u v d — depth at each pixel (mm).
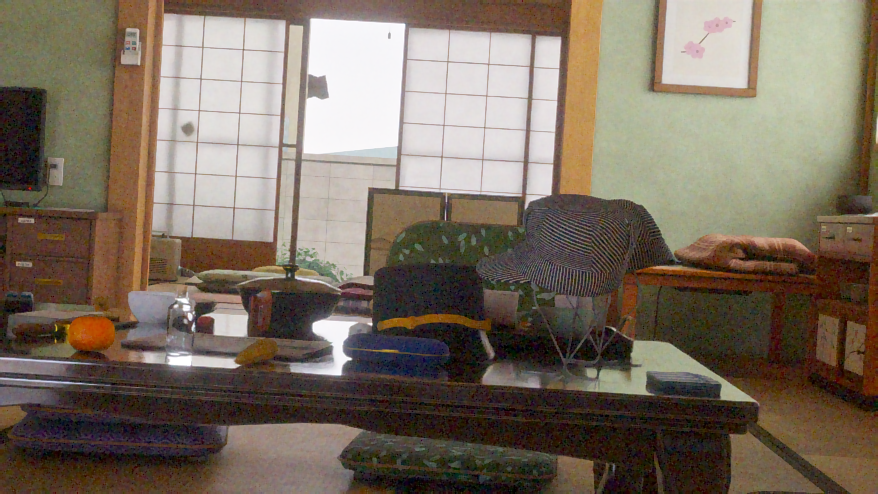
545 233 2092
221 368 2025
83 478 2956
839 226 5367
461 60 10481
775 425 4412
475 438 2060
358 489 3018
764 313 6638
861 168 6589
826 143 6612
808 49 6604
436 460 3073
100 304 2765
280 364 2108
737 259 5771
